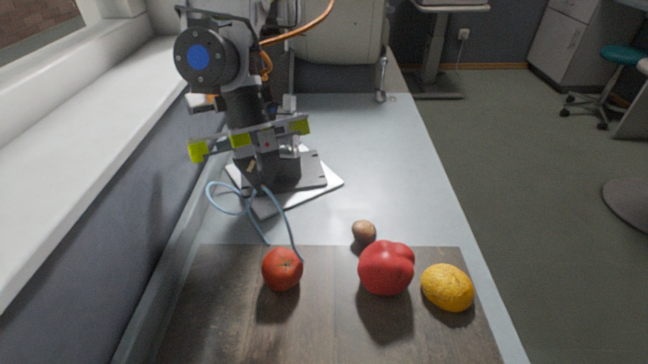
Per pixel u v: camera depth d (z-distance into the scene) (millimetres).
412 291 502
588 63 2740
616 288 1445
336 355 432
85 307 355
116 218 407
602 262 1551
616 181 1948
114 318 403
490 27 3159
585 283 1467
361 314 475
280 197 662
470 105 2794
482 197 1913
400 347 438
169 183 543
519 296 1426
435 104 2823
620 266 1531
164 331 464
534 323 1333
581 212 1803
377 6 946
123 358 389
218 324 468
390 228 603
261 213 629
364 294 500
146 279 475
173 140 556
